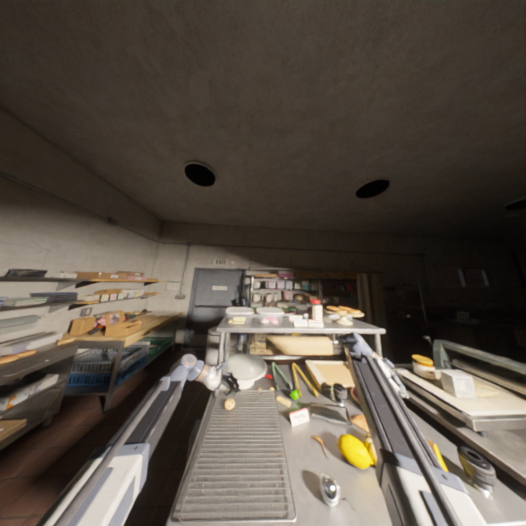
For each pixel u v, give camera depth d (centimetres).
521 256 345.3
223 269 284.3
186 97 94.7
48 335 125.2
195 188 187.8
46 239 130.5
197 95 93.5
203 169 149.1
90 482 18.8
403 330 247.8
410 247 327.8
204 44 73.2
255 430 55.7
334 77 83.5
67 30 70.3
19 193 113.9
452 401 64.7
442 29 66.9
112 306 198.7
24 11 65.6
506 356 228.2
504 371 91.2
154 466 93.3
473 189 173.6
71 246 149.0
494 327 235.4
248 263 292.0
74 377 149.4
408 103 94.2
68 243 146.4
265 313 84.4
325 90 89.2
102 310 185.4
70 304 137.5
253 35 70.1
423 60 76.2
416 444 20.0
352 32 68.4
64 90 93.0
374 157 134.5
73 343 126.5
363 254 315.3
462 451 44.0
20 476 86.8
